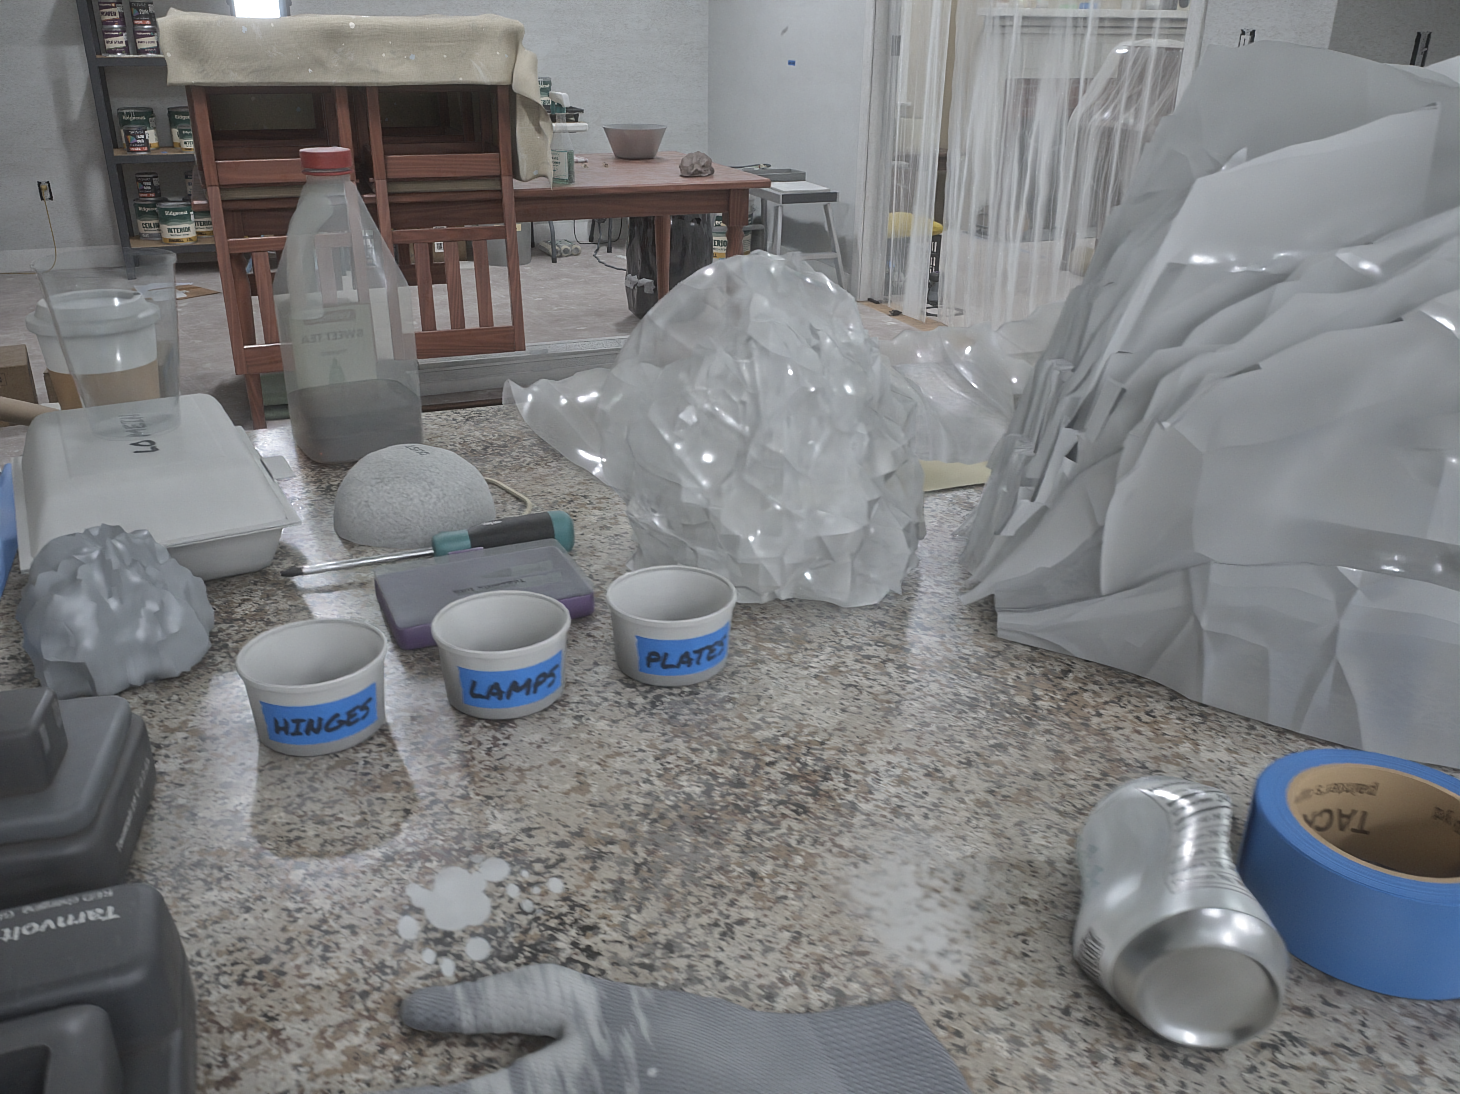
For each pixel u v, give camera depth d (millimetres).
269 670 654
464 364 4611
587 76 6999
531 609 701
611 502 953
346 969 485
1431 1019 467
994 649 738
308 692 604
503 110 3634
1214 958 437
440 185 3707
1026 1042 455
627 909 520
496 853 553
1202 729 657
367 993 474
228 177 3451
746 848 559
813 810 586
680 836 566
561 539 849
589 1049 426
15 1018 390
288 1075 437
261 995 472
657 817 580
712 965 490
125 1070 401
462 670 645
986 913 520
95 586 667
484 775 610
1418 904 460
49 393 3975
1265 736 651
